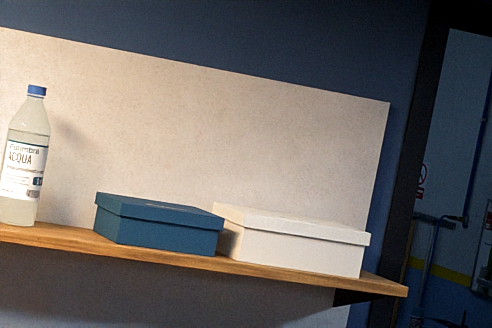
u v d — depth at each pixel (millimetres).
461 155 7811
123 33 2801
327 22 2949
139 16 2808
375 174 3011
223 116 2875
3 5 2712
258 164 2915
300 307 2990
